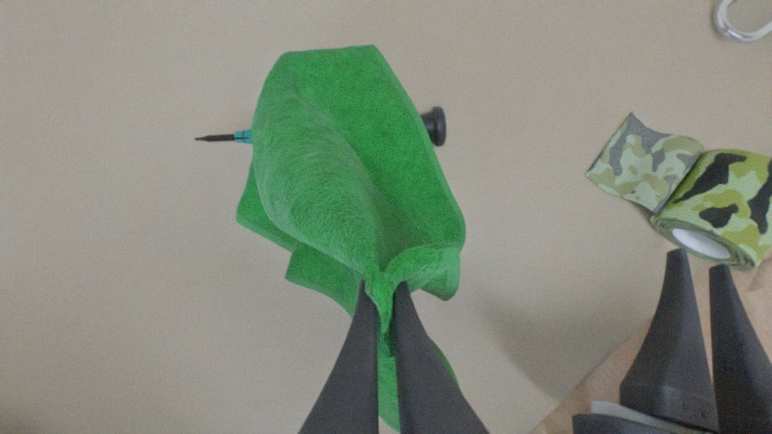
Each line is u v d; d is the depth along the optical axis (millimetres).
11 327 240
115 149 235
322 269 230
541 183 253
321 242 112
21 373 243
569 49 247
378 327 90
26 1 226
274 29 235
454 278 115
